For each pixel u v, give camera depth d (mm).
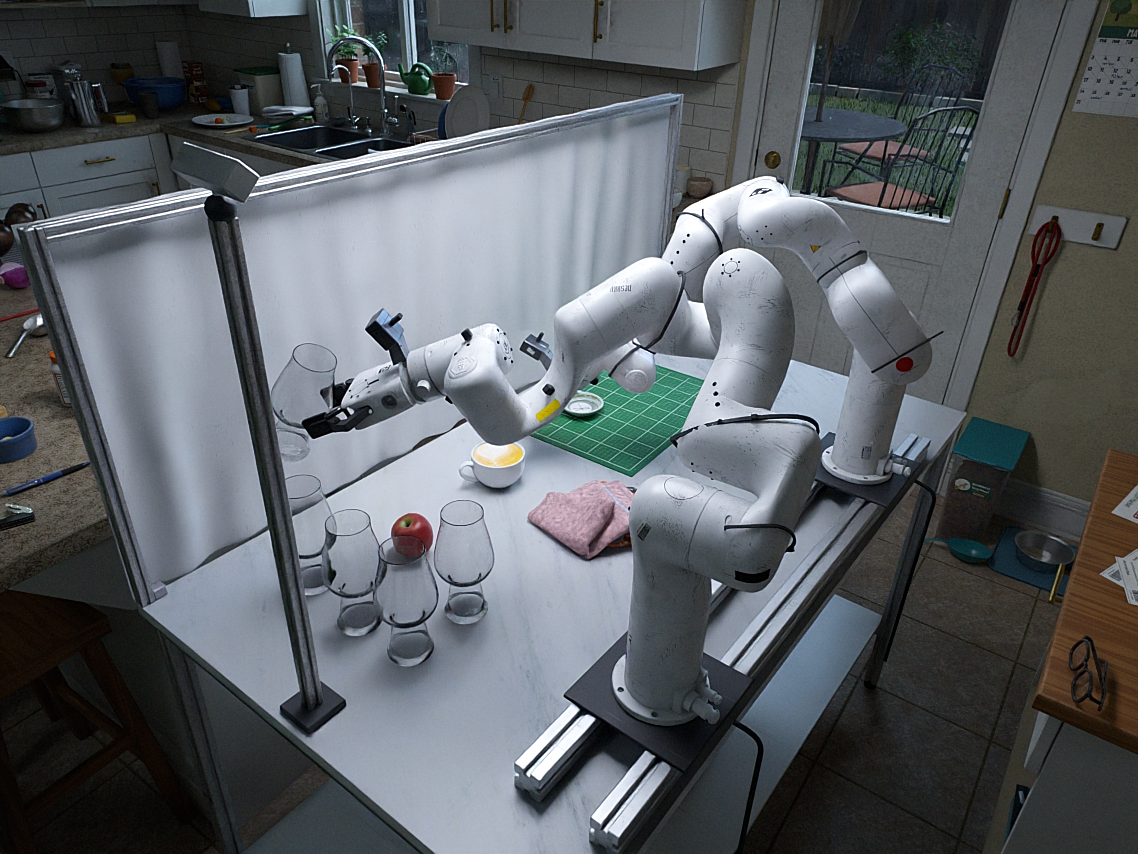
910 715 2170
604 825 918
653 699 1021
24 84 3973
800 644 2061
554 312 1867
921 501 1933
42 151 3552
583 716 1044
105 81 4252
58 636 1482
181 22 4466
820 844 1854
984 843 1871
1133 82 2267
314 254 1313
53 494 1363
